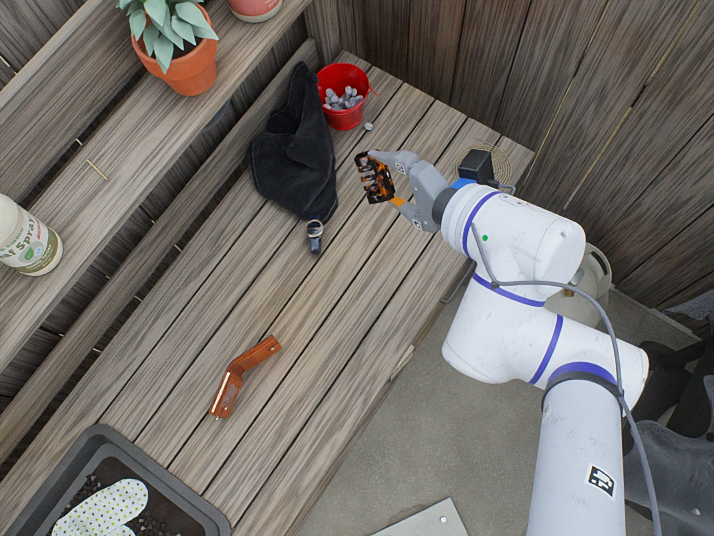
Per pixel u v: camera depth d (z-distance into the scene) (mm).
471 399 2016
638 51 1194
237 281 1271
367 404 1181
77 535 1143
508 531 1885
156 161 867
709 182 1382
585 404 656
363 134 1372
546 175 1762
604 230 1819
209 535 1160
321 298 1252
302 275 1269
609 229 1810
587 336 765
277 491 1138
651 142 1386
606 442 609
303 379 1202
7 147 784
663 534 1431
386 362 1205
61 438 1186
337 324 1233
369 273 1264
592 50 1264
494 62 1480
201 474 1154
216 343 1232
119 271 1193
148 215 1293
